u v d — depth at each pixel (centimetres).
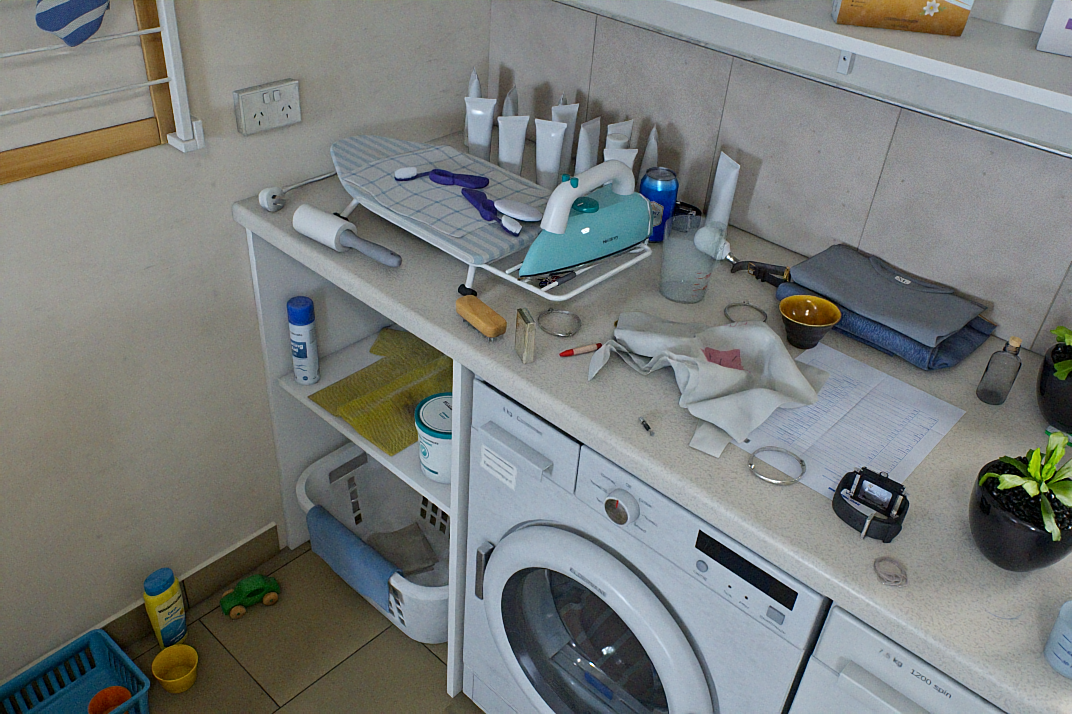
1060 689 89.8
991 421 124.7
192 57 144.7
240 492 195.9
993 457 118.4
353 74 169.4
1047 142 127.7
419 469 167.2
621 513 122.3
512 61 189.1
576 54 176.9
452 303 139.7
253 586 197.3
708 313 142.5
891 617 96.6
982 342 139.1
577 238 133.5
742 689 123.6
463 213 146.6
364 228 157.5
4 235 135.3
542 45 181.9
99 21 124.9
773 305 145.9
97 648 181.6
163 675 184.5
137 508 176.8
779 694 118.9
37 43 127.2
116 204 146.1
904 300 138.7
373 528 221.1
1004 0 124.5
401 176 154.0
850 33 116.6
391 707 182.8
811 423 121.4
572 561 131.6
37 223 138.1
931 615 96.2
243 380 182.4
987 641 94.0
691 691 125.9
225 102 152.4
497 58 191.7
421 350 197.1
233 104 153.7
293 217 151.3
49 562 167.2
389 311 140.1
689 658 125.7
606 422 118.7
